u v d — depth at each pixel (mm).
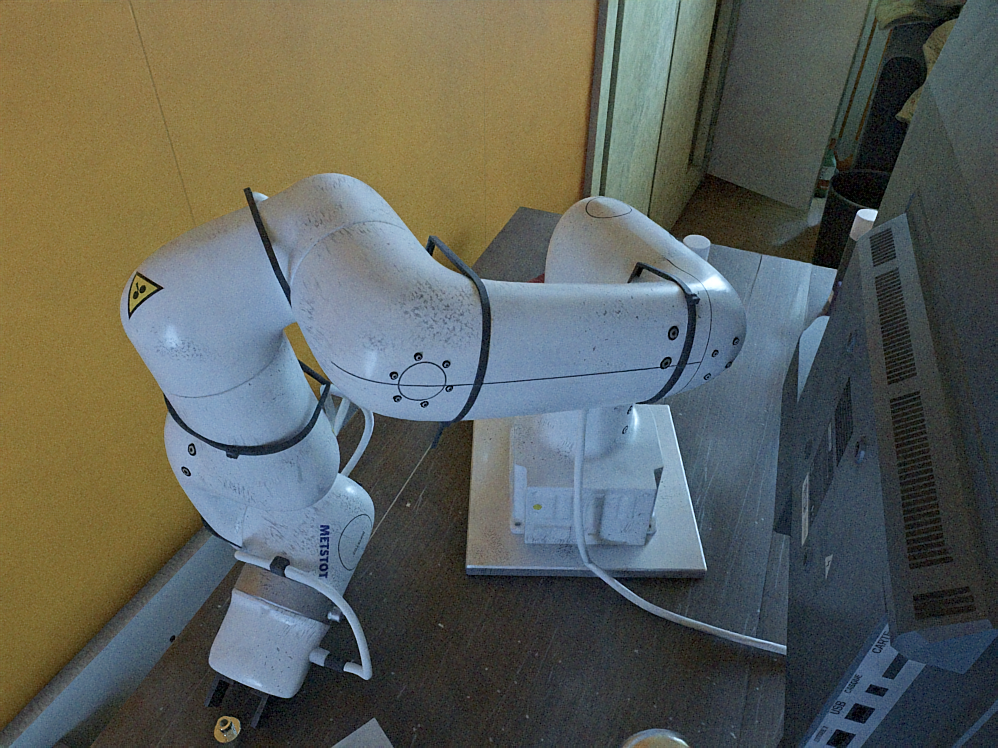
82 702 633
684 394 802
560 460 610
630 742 270
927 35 2123
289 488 475
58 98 480
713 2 2022
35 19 451
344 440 750
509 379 365
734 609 603
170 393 419
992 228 352
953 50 503
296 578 519
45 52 463
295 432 460
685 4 1758
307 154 723
